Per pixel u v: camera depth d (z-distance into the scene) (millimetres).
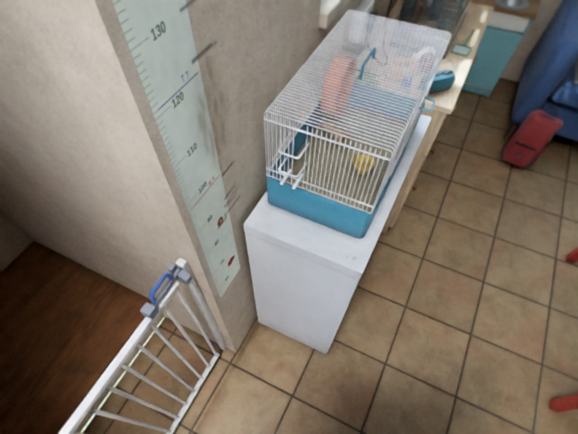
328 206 895
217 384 1523
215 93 644
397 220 1965
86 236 1173
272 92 856
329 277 992
